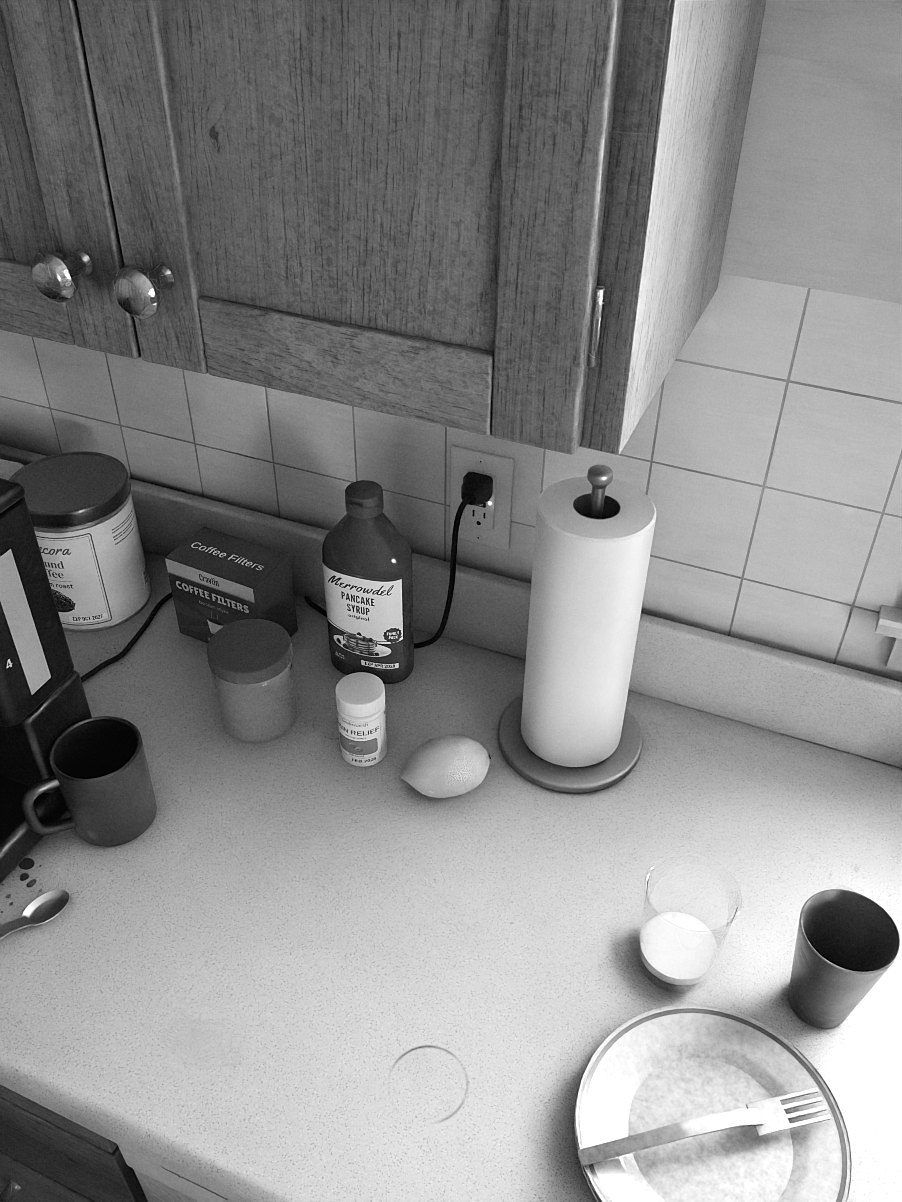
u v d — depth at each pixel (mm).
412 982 862
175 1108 776
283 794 1020
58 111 639
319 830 986
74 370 1231
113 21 589
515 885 940
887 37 721
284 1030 827
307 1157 750
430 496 1128
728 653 1057
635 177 545
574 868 956
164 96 605
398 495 1145
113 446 1281
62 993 848
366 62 553
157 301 658
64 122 642
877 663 1026
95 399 1245
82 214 678
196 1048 814
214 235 656
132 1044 815
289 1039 821
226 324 685
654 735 1090
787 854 971
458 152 562
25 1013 834
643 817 1004
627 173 545
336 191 605
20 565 841
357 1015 838
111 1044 815
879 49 727
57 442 1318
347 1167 745
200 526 1261
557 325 591
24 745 922
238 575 1115
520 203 558
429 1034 826
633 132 532
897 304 823
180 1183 864
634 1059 792
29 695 893
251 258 655
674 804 1017
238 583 1105
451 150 563
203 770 1043
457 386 642
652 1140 727
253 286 667
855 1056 815
